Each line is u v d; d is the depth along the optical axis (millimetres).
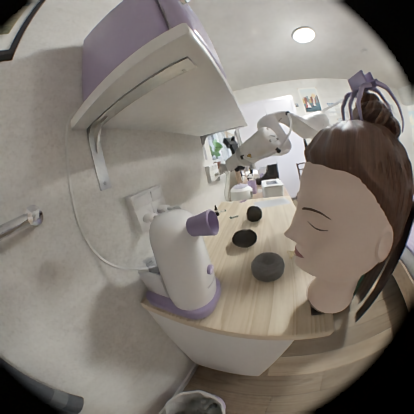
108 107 199
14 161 122
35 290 123
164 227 219
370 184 56
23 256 123
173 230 216
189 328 260
